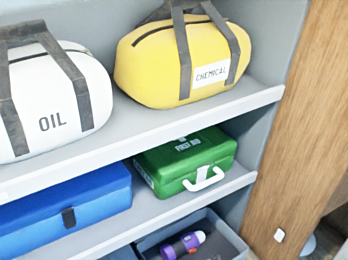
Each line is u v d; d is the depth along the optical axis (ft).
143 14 2.753
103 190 2.577
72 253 2.559
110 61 2.850
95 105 2.012
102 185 2.564
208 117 2.270
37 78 1.794
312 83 2.383
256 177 3.276
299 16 2.246
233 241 3.758
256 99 2.440
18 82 1.755
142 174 3.142
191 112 2.389
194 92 2.363
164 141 2.177
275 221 3.235
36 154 1.989
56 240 2.657
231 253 3.703
